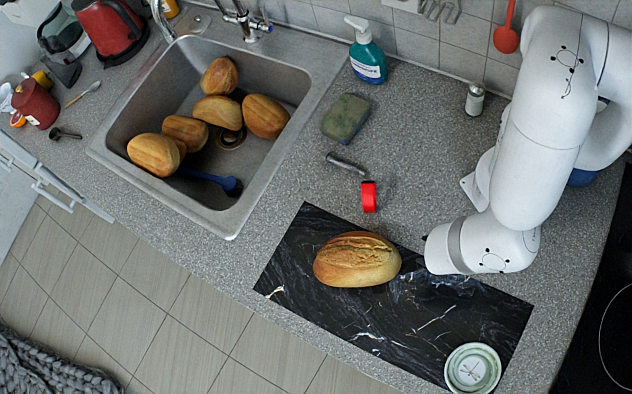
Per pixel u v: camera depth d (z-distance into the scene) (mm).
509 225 452
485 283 756
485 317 731
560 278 732
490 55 819
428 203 836
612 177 786
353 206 860
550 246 759
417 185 855
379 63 898
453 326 735
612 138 473
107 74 1146
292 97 1151
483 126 881
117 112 1071
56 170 1039
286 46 1052
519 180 409
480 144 866
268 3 1040
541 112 346
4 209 1972
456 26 800
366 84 969
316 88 984
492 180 453
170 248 888
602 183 786
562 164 377
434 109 916
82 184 1001
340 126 899
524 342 700
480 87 820
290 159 924
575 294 714
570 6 605
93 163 1021
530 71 349
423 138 893
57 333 1823
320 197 879
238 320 1726
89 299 1870
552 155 370
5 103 1118
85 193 988
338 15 956
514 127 386
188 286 1820
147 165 987
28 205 2127
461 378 688
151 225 918
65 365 1609
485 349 692
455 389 672
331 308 786
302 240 848
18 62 1213
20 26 1160
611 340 659
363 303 780
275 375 1612
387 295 779
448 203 829
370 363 735
